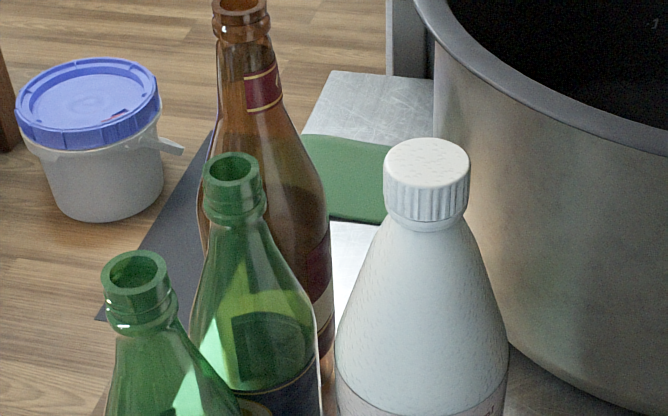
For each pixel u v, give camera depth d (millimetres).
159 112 1990
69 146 1881
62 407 1644
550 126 437
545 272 492
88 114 1953
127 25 2776
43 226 2045
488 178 498
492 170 491
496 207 502
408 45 886
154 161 2049
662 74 752
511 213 492
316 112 814
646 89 758
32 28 2785
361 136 782
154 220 2046
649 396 499
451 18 485
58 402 1654
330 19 2754
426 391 364
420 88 838
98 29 2763
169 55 2623
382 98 828
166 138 2296
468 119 498
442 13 489
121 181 1985
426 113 806
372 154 754
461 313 354
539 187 463
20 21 2825
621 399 519
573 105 415
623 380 500
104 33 2742
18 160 2247
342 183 724
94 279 1903
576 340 503
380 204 706
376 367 367
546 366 548
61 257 1961
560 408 551
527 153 459
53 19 2826
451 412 370
